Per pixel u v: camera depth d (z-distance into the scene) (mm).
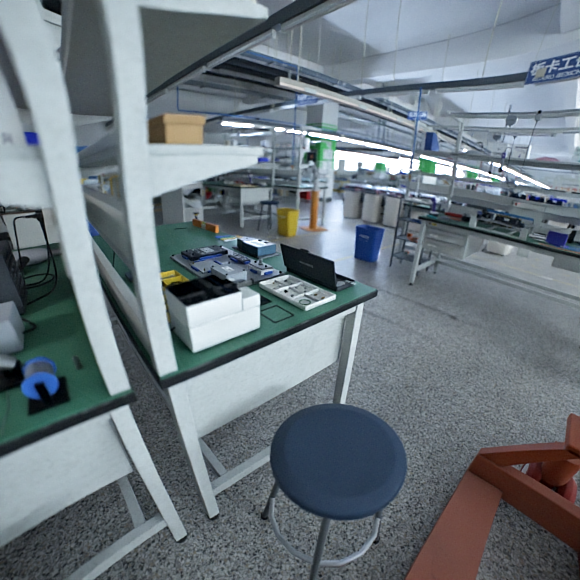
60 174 321
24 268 1044
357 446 668
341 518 522
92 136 7788
